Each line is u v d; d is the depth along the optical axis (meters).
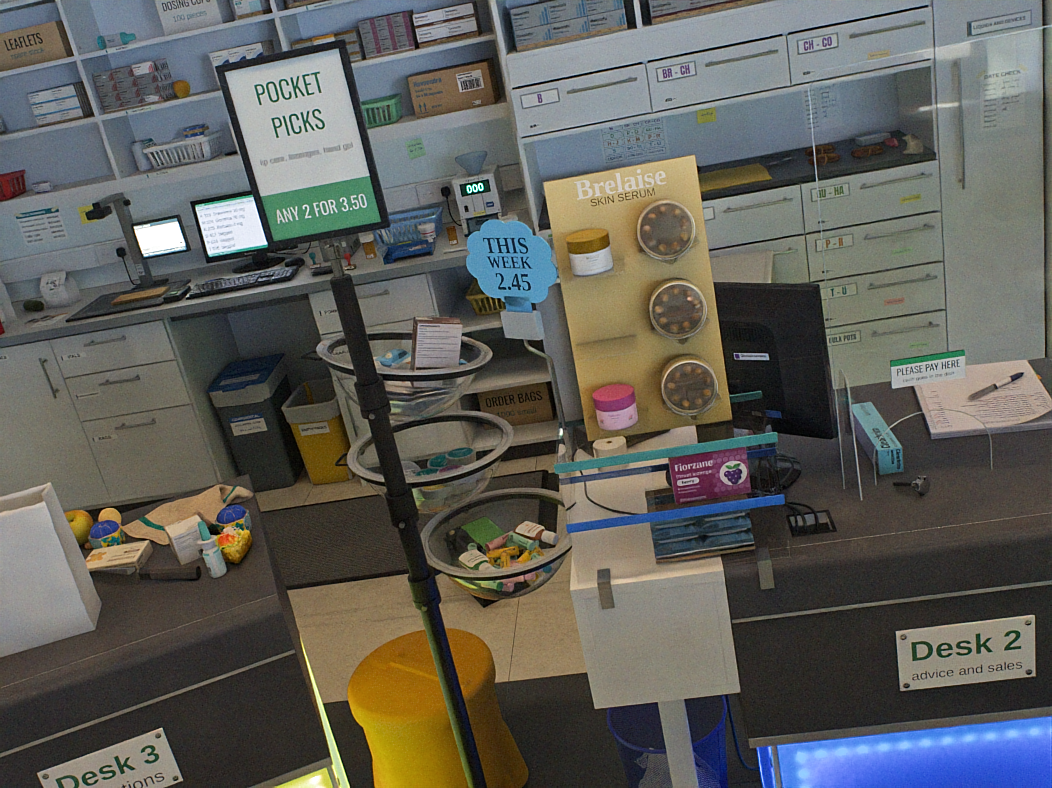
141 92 4.306
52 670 1.699
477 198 4.254
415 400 2.016
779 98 4.222
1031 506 1.576
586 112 3.808
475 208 4.271
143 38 4.448
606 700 1.693
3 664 1.747
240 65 1.662
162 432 4.483
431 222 4.385
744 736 2.691
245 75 1.672
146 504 4.702
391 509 1.943
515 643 3.259
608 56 3.729
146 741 1.743
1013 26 3.594
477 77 4.193
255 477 4.663
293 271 4.301
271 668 1.779
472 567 2.120
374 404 1.858
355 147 1.704
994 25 3.597
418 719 2.386
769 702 1.672
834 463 1.815
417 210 4.653
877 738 1.697
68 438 4.527
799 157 4.144
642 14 4.039
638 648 1.650
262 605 1.757
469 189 4.241
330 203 1.744
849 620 1.602
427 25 4.132
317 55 1.652
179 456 4.523
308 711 1.827
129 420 4.472
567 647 3.187
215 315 4.779
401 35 4.151
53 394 4.404
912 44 3.640
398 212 4.663
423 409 2.043
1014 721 1.665
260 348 4.965
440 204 4.635
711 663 1.651
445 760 2.452
